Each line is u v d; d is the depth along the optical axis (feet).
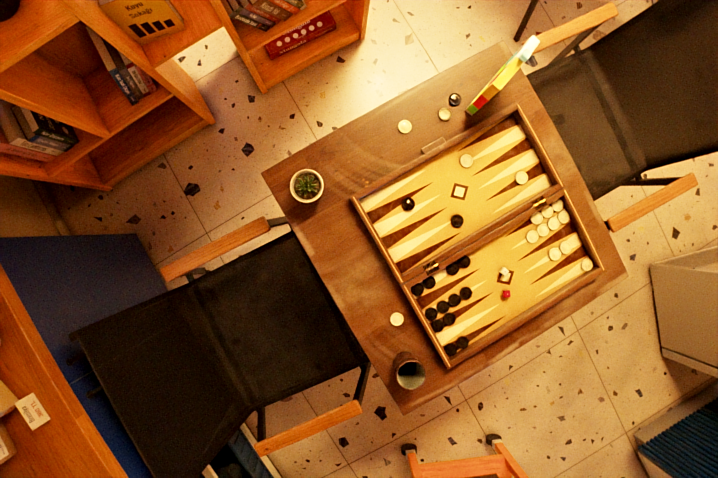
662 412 5.666
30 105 2.892
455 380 3.118
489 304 3.071
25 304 2.771
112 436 2.897
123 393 2.898
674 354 5.325
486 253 3.055
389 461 5.647
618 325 5.600
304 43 5.146
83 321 3.303
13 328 2.560
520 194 3.039
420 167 3.024
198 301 4.130
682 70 3.375
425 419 5.625
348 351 4.072
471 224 3.045
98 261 3.993
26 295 2.824
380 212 3.035
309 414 5.606
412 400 3.121
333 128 5.448
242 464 4.732
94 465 2.605
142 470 2.984
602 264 2.986
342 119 5.444
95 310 3.541
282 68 5.181
